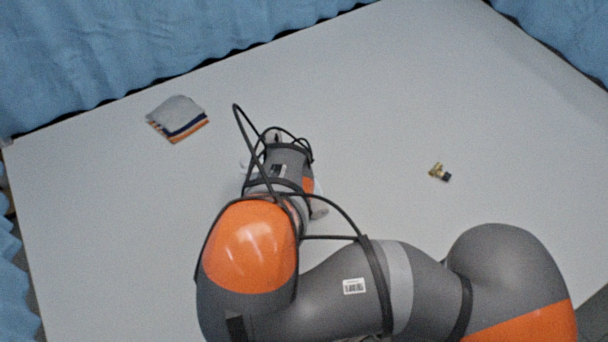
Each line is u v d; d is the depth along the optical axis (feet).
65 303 3.364
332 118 4.523
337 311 1.782
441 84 4.844
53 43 3.819
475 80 4.891
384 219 3.842
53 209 3.843
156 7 4.110
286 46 5.175
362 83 4.831
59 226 3.748
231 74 4.880
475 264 2.062
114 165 4.131
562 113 4.620
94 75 4.333
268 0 4.774
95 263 3.558
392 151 4.284
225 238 1.630
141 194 3.949
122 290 3.432
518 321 1.833
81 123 4.427
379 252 1.869
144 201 3.907
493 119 4.553
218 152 4.241
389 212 3.884
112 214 3.825
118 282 3.469
